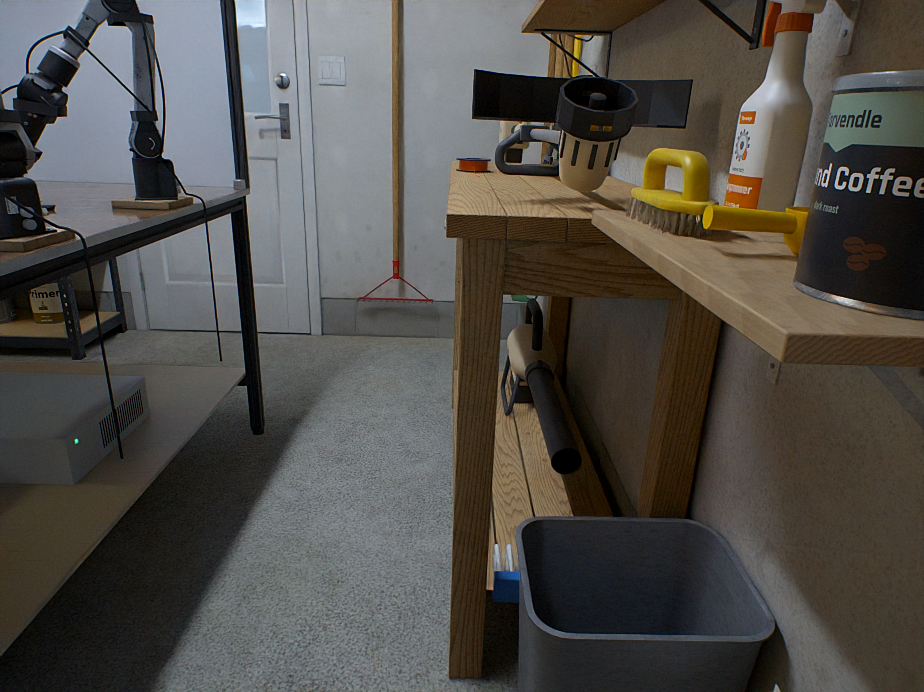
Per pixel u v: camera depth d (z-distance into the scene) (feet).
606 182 4.922
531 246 3.065
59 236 3.328
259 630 4.293
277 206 9.501
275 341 9.820
